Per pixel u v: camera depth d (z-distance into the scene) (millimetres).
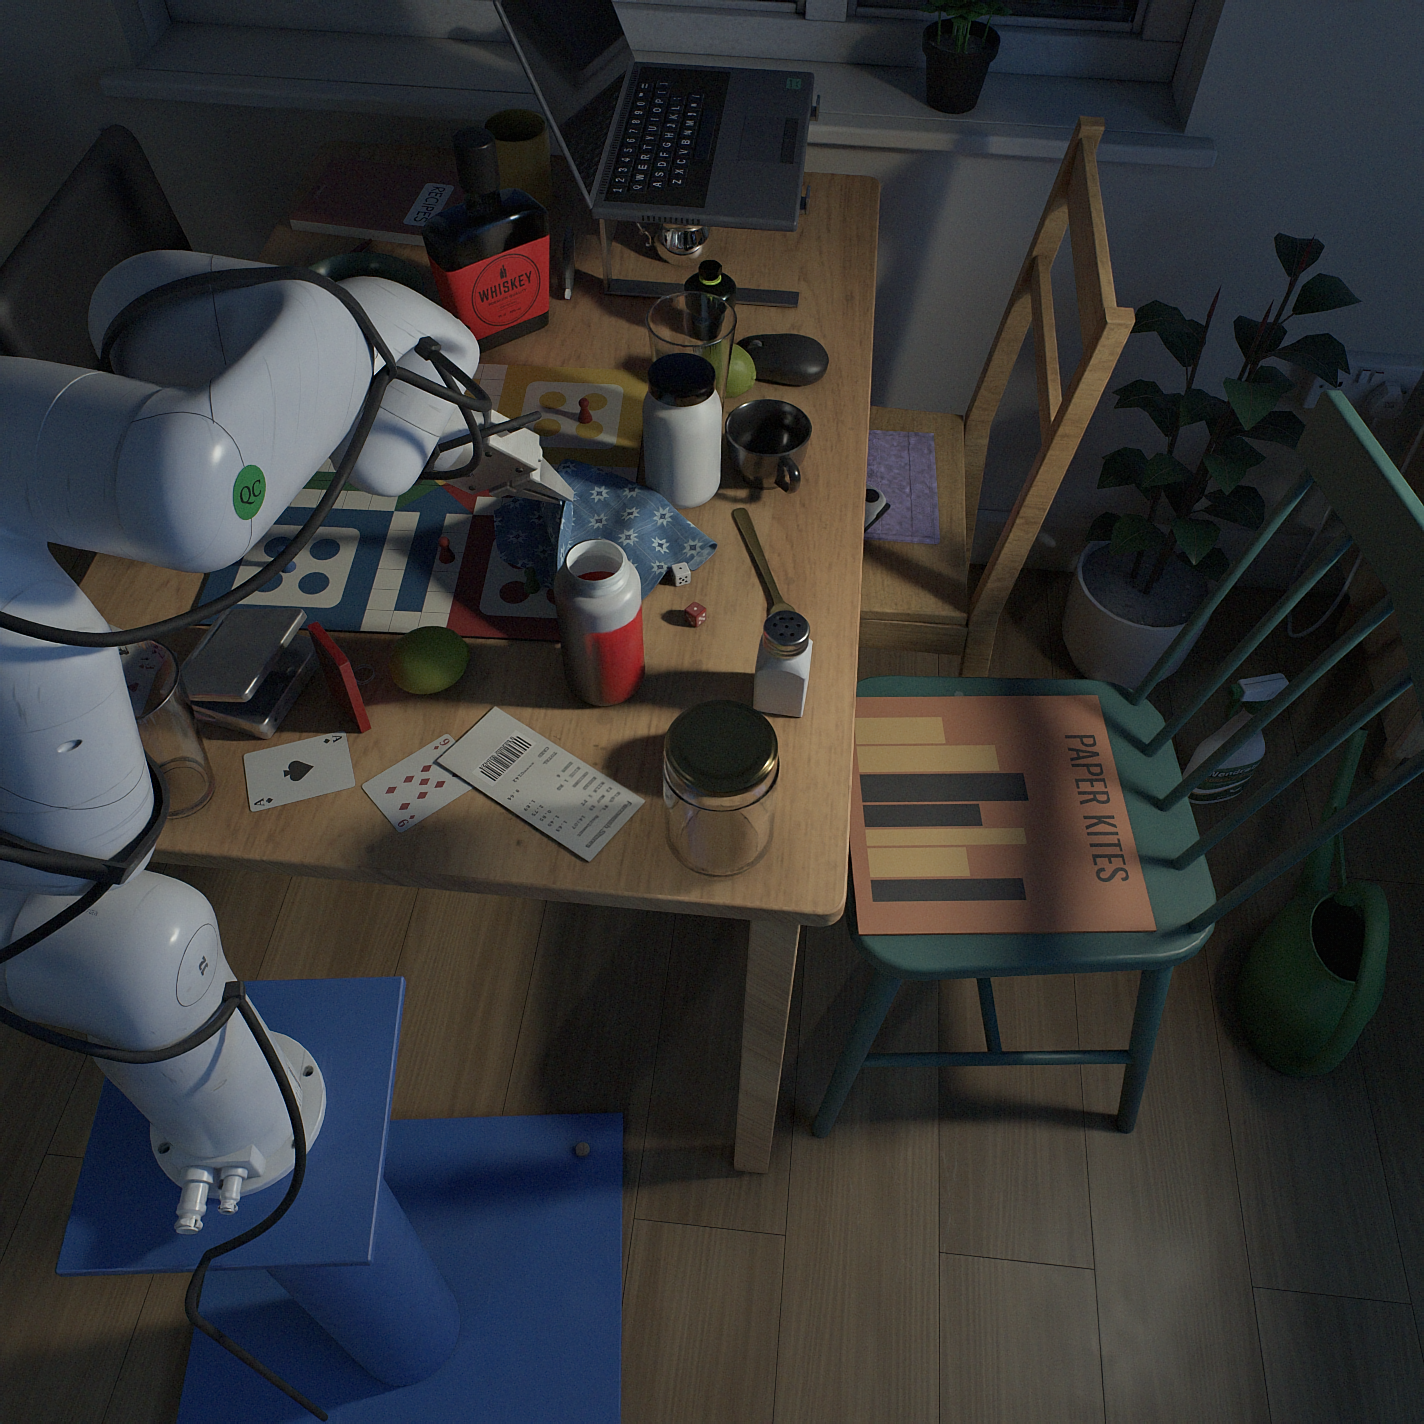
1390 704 1935
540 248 1417
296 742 1134
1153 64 1740
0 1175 1642
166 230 1696
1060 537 2241
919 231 1826
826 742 1141
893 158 1745
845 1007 1794
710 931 1863
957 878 1393
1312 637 2217
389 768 1118
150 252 676
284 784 1107
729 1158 1666
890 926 1357
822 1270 1584
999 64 1760
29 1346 1523
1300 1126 1700
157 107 1796
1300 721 2107
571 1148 1659
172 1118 847
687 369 1221
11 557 609
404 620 1218
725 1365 1519
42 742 619
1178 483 1985
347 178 1658
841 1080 1574
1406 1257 1601
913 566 1680
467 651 1159
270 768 1117
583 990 1805
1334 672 2170
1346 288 1681
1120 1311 1560
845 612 1235
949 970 1337
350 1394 1485
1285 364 1937
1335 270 1808
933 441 1822
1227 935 1869
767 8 1751
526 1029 1769
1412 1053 1763
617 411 1404
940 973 1339
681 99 1530
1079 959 1343
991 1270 1587
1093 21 1723
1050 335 1528
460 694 1169
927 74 1686
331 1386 1489
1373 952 1533
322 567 1258
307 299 650
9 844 645
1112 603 2022
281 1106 924
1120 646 2019
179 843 1071
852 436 1388
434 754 1128
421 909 1879
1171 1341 1540
